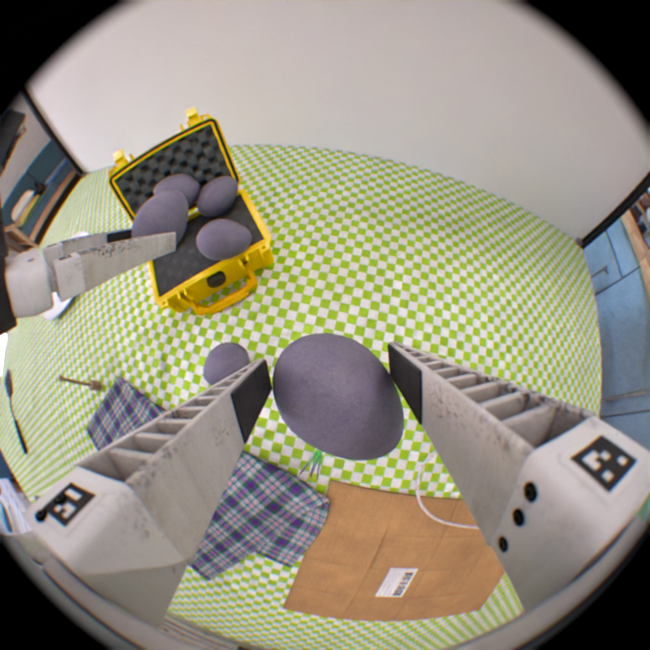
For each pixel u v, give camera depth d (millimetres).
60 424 333
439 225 439
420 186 471
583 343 364
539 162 322
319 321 389
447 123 352
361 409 105
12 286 69
